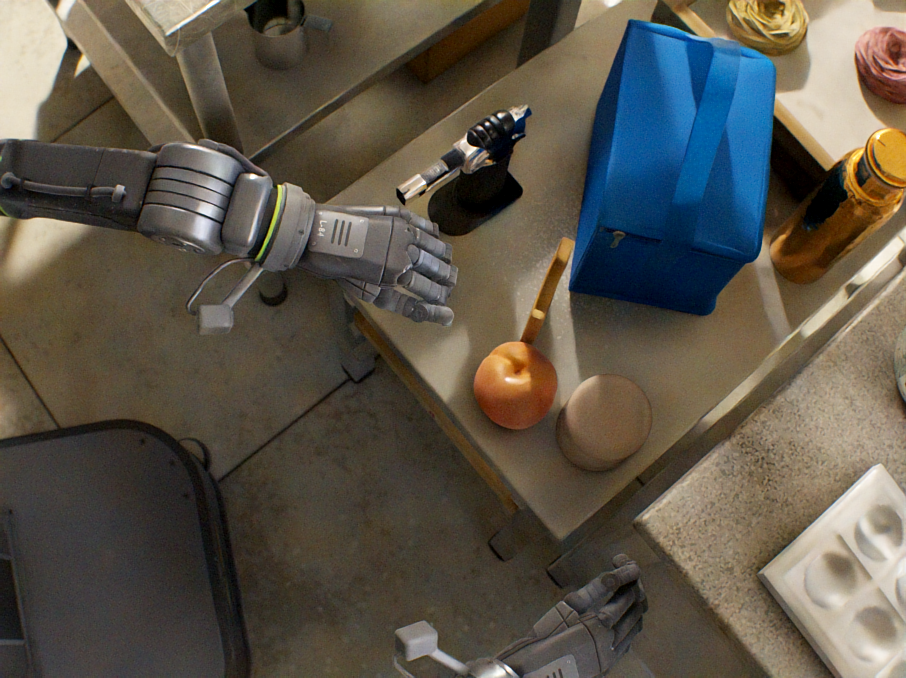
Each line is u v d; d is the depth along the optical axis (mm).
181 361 1637
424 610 1570
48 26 1773
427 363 1047
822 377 757
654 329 1073
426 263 792
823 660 702
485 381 979
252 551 1572
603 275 1033
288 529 1585
